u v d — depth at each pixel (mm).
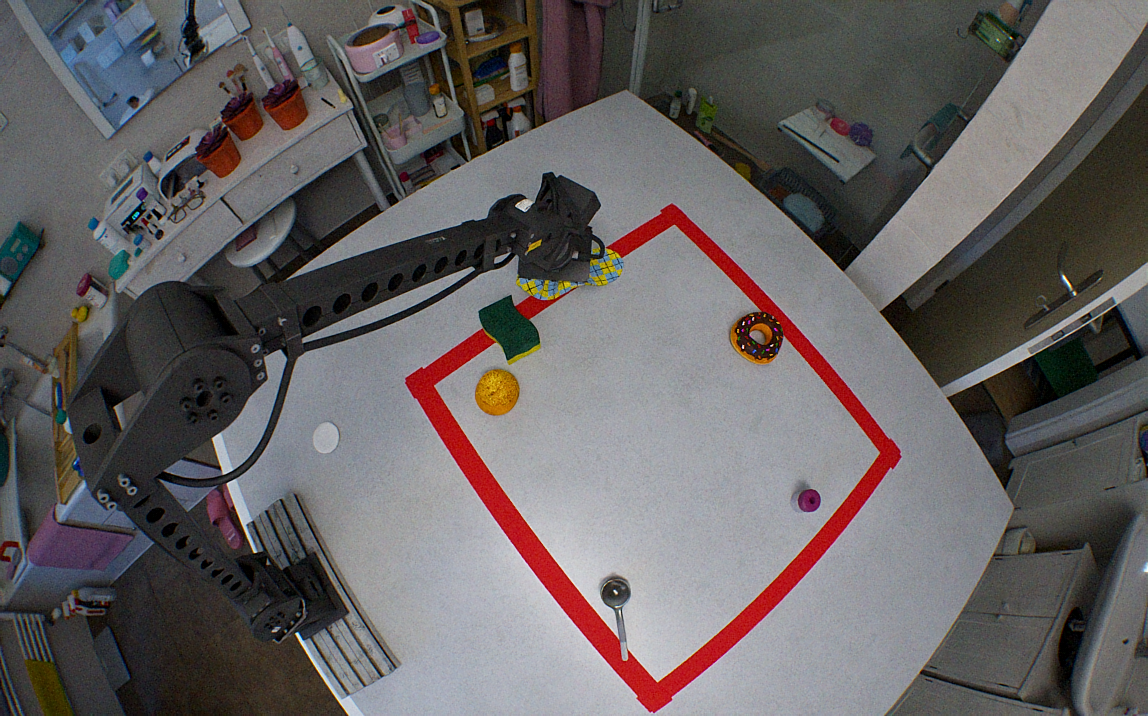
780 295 763
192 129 908
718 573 580
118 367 170
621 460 650
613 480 638
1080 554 599
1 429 670
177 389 163
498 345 722
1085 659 290
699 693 504
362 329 307
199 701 892
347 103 950
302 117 923
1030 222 782
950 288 1227
